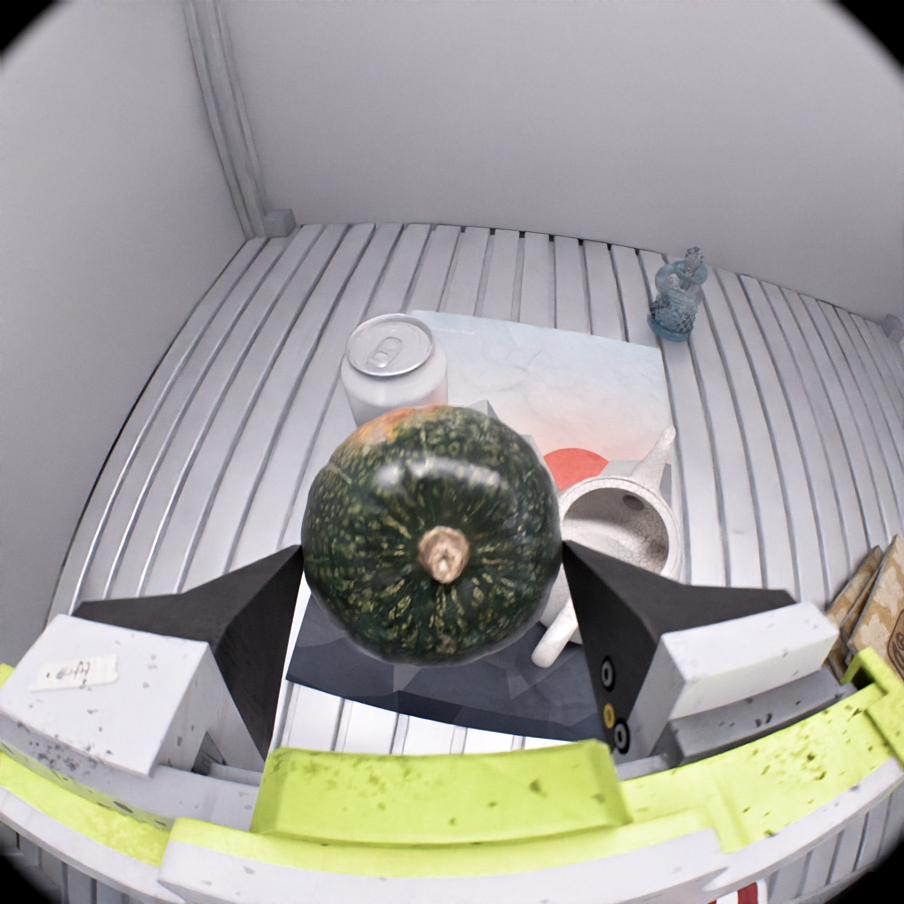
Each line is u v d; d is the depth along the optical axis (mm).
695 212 532
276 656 96
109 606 71
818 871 170
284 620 105
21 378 296
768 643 60
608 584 92
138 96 322
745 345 510
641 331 513
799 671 60
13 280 258
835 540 357
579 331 512
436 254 601
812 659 59
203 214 532
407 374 259
